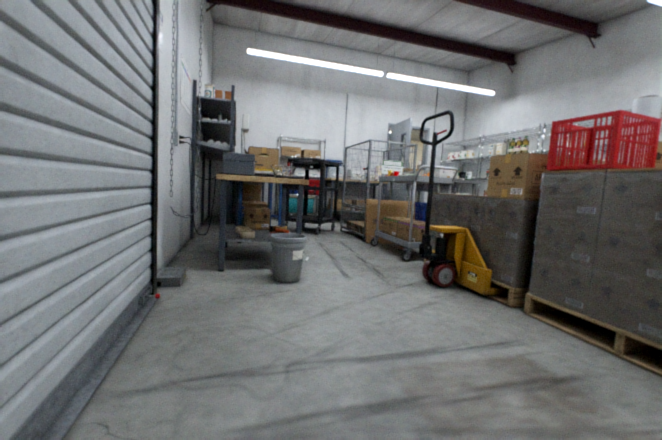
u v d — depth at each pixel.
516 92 6.160
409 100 7.103
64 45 0.862
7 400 0.691
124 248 1.386
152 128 1.768
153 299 1.773
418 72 7.095
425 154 7.355
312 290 2.145
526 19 4.425
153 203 1.850
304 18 4.998
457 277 2.426
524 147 5.308
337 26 5.161
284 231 2.856
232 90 3.741
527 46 5.755
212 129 4.258
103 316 1.186
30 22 0.721
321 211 4.595
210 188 6.015
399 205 4.322
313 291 2.126
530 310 1.916
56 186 0.847
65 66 0.882
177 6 2.586
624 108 4.424
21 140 0.704
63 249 0.892
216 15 5.515
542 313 1.923
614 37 4.571
